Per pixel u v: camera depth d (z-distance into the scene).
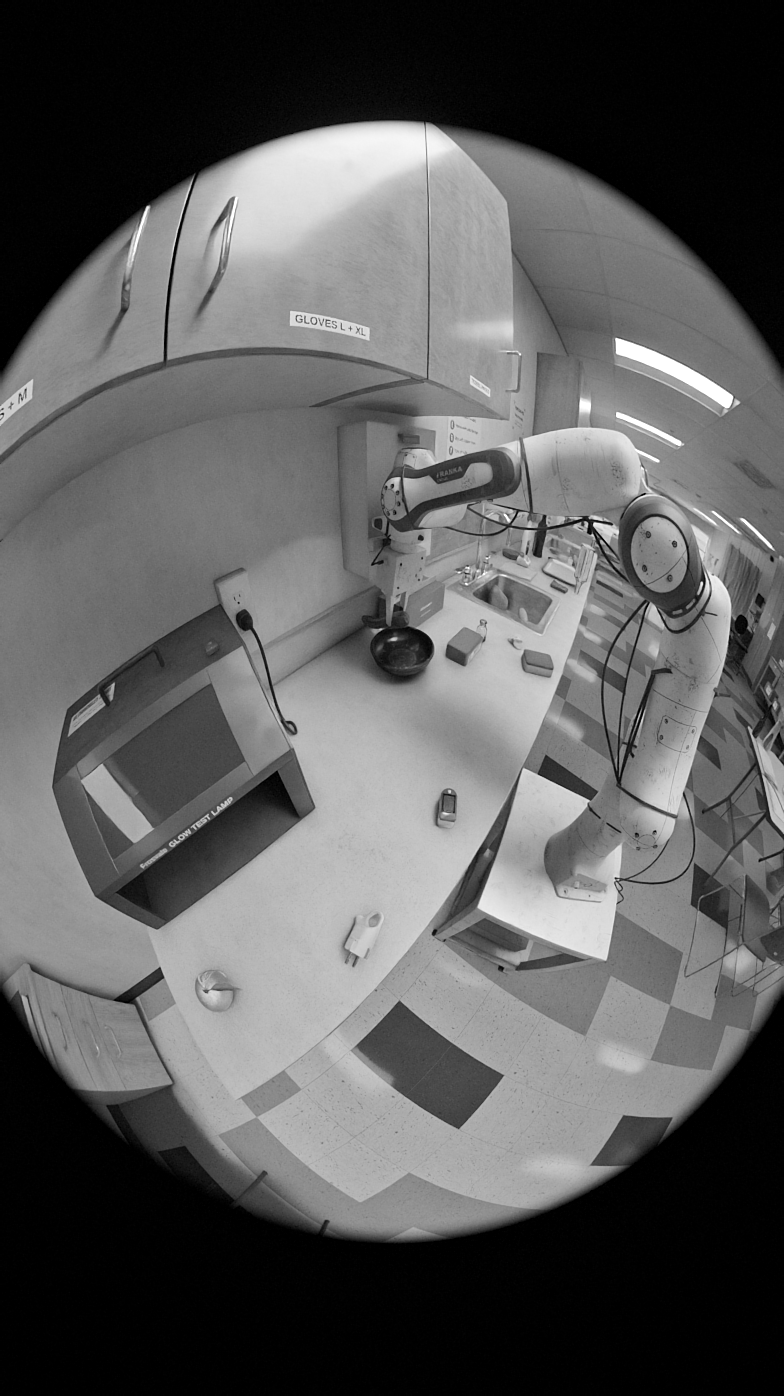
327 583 0.735
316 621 0.735
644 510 0.165
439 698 0.678
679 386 0.662
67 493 0.157
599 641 2.637
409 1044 0.620
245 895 0.349
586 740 1.689
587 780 1.464
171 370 0.105
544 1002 0.668
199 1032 0.163
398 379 0.304
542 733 1.753
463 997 0.757
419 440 0.583
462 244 0.149
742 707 1.780
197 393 0.184
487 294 0.253
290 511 0.557
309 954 0.301
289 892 0.366
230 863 0.373
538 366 1.057
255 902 0.344
